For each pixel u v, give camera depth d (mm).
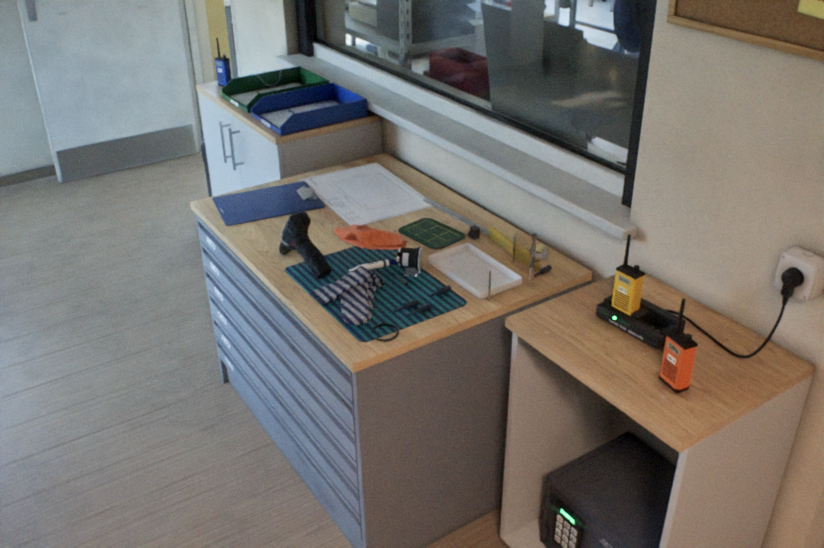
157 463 2602
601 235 2136
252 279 2335
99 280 3643
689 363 1577
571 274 2169
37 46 4245
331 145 2879
